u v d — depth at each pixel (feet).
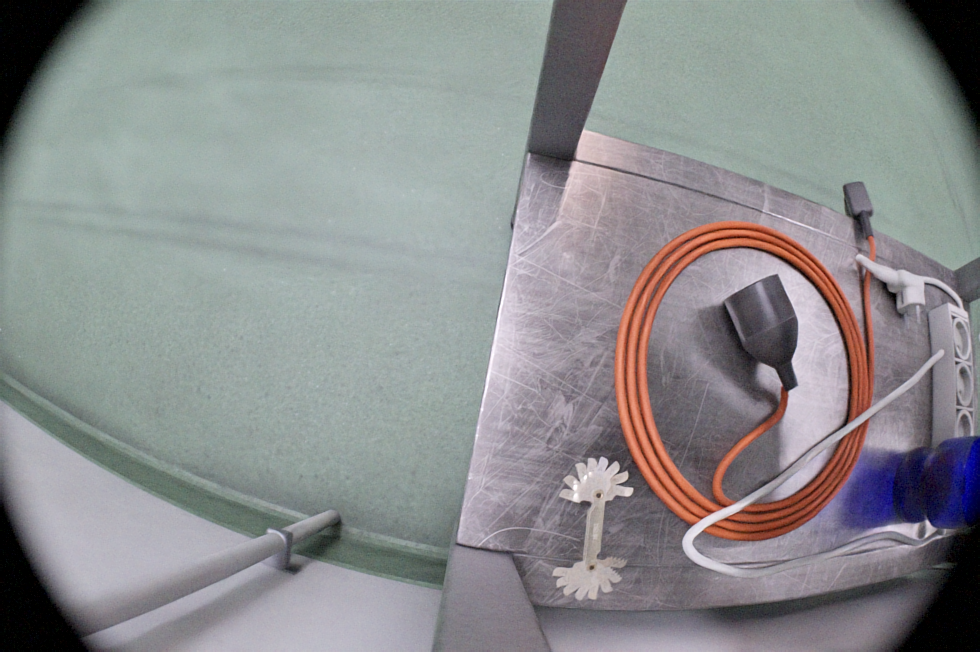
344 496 1.453
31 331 1.499
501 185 1.795
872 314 1.137
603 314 1.083
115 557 0.577
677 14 2.230
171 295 1.603
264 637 0.558
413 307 1.643
